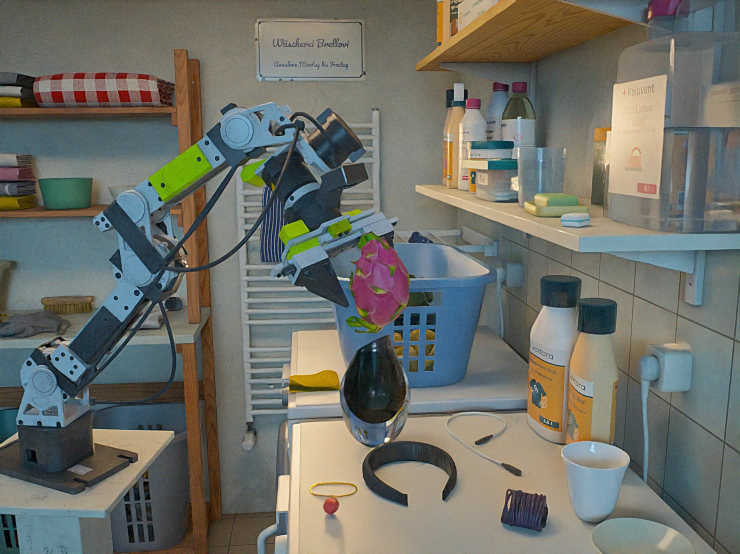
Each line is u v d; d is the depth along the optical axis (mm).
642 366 1076
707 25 960
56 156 2519
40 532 1034
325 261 867
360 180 863
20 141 2497
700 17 957
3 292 2590
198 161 914
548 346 1199
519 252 1907
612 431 1068
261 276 2595
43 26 2434
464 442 1213
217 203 2605
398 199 2666
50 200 2314
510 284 1882
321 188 887
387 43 2556
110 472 1023
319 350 1797
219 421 2762
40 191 2536
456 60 1684
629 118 894
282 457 1624
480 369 1633
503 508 945
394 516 980
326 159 905
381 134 2615
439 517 976
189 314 2364
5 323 2286
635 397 1244
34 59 2451
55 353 989
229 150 907
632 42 1224
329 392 1485
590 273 1431
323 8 2513
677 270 1023
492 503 1014
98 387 2668
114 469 1030
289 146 919
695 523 1055
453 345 1485
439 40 1770
